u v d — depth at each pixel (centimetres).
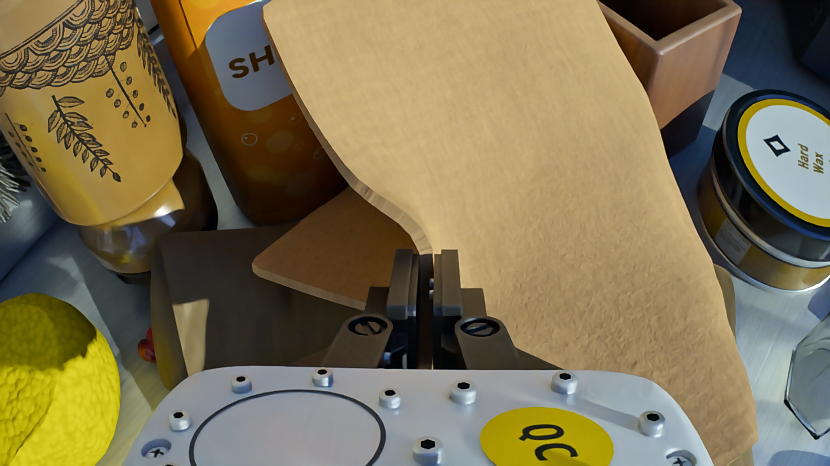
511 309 20.0
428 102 20.8
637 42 24.8
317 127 19.0
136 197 22.7
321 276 23.1
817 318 27.3
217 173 34.7
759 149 27.1
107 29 17.8
